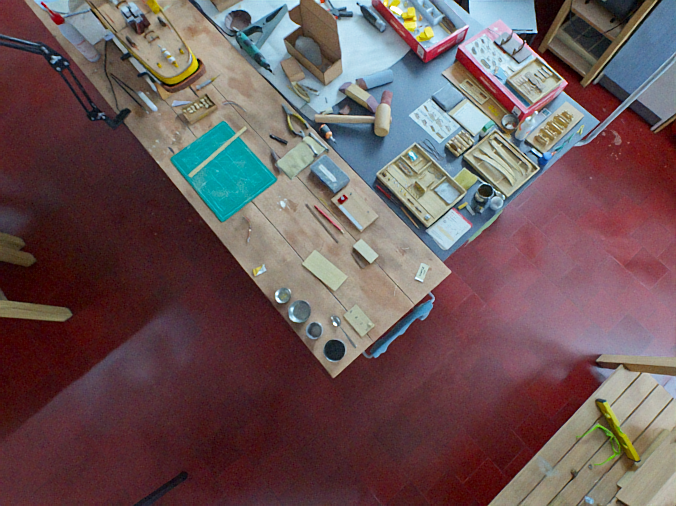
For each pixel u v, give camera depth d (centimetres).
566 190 203.1
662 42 177.2
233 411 176.6
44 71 228.1
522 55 127.1
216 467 170.5
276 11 138.6
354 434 173.3
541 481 149.9
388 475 168.7
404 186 120.9
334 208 118.4
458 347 182.7
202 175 121.7
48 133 216.8
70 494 168.5
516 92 124.3
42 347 185.5
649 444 152.3
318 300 110.9
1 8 241.2
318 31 126.3
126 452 172.7
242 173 121.7
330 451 171.6
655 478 97.2
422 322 186.0
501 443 171.4
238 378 180.4
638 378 158.9
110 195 206.2
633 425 154.2
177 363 182.6
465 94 130.4
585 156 208.2
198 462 171.2
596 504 147.1
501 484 167.1
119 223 201.8
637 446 152.2
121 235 200.1
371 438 172.7
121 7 113.6
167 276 193.9
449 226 118.1
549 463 151.1
